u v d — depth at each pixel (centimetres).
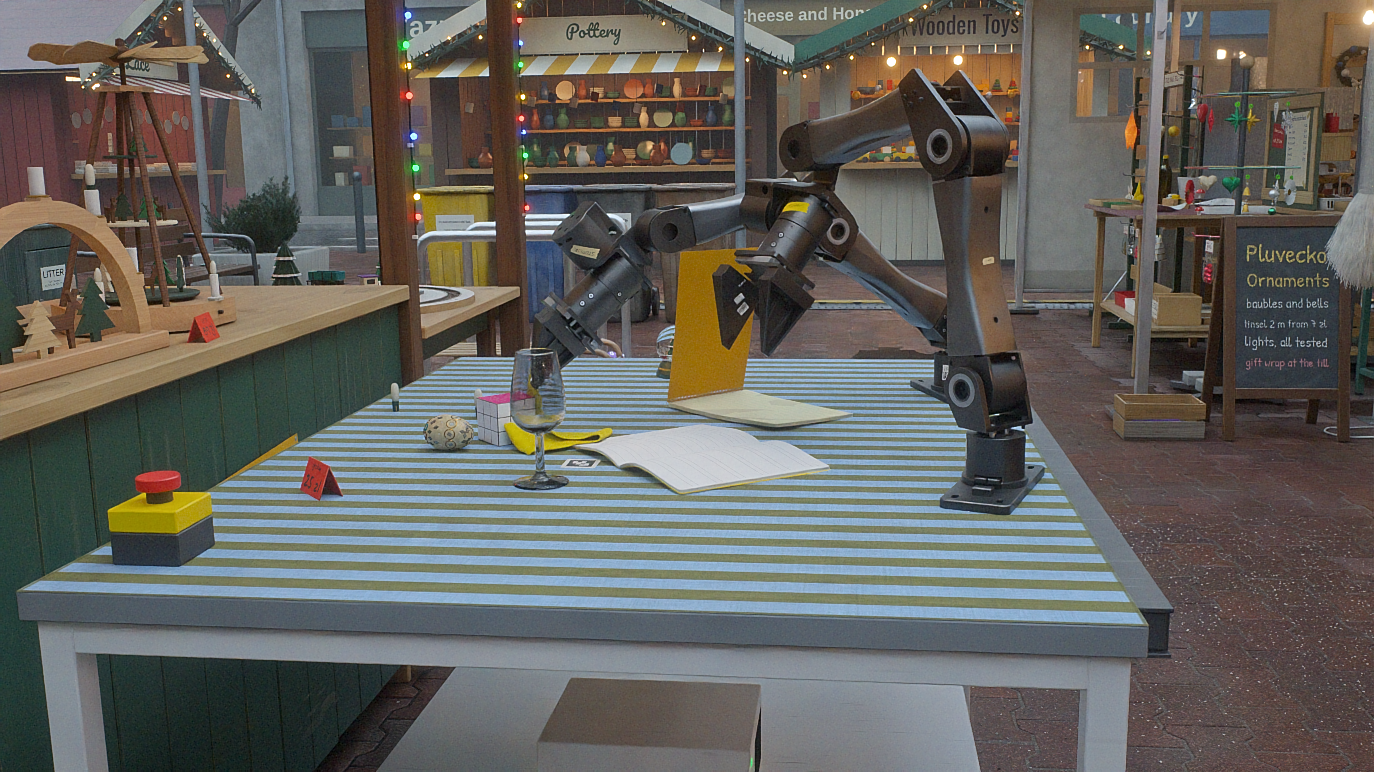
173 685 172.7
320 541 125.5
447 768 187.2
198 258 850.7
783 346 739.1
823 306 911.6
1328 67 818.5
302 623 109.2
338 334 229.2
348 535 127.3
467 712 206.0
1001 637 101.7
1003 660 103.1
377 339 248.7
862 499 137.6
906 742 193.2
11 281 609.1
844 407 187.1
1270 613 306.8
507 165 346.8
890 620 102.6
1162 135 738.1
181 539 118.3
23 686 140.7
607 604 106.7
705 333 188.2
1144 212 512.0
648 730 169.3
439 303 298.7
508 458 158.7
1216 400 563.7
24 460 140.6
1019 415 140.4
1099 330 716.7
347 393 233.6
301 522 132.1
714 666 106.3
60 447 147.3
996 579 111.4
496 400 166.3
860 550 120.1
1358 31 823.9
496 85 343.2
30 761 142.0
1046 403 563.5
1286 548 356.0
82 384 149.0
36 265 613.9
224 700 187.4
